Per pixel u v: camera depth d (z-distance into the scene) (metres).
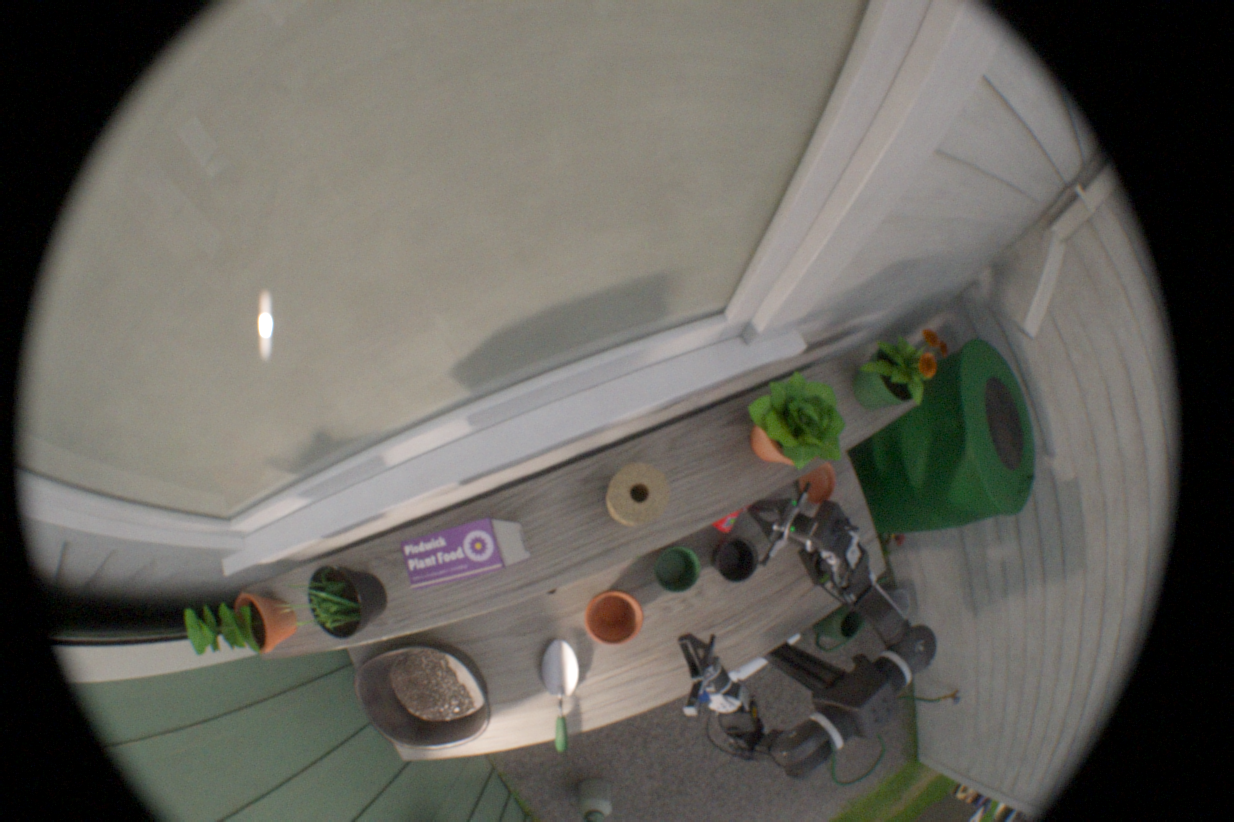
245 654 0.523
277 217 0.117
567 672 0.756
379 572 0.511
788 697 1.474
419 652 0.762
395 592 0.504
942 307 0.910
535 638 0.790
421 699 0.732
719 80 0.137
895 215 0.273
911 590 1.459
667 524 0.535
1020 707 0.489
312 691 0.696
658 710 1.482
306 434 0.319
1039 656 0.484
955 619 1.098
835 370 0.598
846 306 0.547
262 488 0.365
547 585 0.513
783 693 1.482
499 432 0.476
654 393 0.489
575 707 0.745
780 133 0.185
